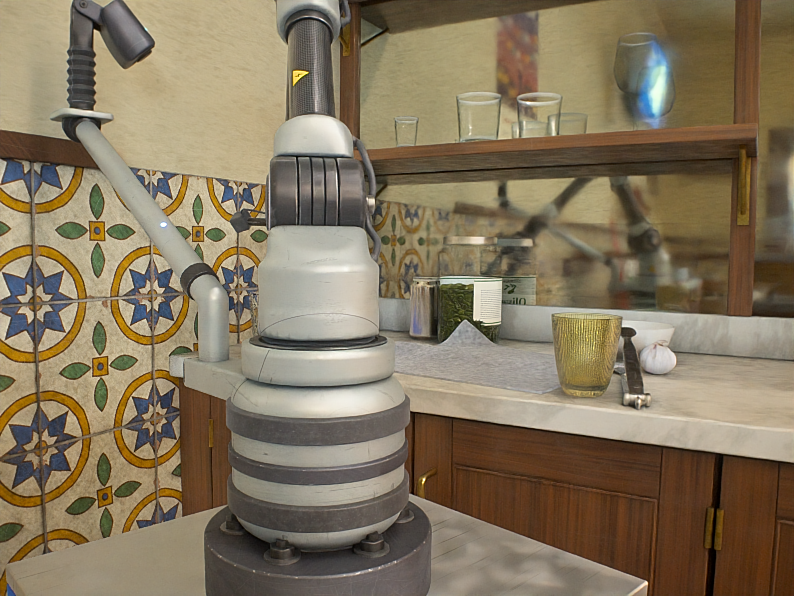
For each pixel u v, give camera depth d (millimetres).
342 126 538
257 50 1238
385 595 449
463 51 1342
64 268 915
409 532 500
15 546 863
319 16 594
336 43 1460
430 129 1389
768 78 1077
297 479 445
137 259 1024
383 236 1460
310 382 451
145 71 1018
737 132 918
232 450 482
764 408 743
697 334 1147
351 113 1466
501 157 1152
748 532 691
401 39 1410
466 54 1339
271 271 468
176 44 1068
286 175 501
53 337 904
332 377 452
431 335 1295
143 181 1026
